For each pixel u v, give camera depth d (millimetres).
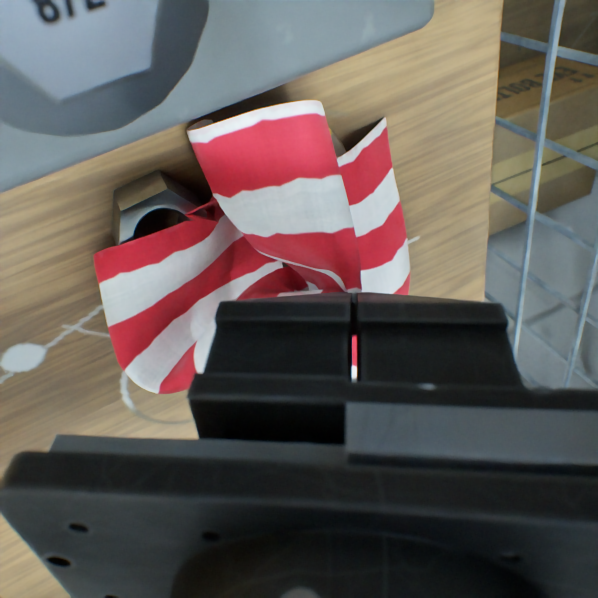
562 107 544
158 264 188
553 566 68
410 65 207
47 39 62
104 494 69
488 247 396
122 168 184
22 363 212
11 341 205
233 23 102
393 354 88
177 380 199
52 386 224
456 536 66
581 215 685
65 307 206
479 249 287
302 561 67
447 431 72
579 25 633
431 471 68
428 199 251
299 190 165
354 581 64
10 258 186
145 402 251
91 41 64
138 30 66
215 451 79
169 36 87
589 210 689
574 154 285
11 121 84
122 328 196
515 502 64
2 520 256
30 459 74
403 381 83
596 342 540
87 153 105
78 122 88
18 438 232
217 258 210
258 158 166
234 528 72
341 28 111
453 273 289
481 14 208
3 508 75
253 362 89
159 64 88
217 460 71
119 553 81
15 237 183
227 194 178
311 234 168
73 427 242
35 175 103
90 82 67
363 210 217
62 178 178
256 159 167
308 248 171
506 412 73
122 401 245
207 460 72
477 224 275
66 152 103
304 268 226
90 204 187
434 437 71
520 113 527
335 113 205
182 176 195
